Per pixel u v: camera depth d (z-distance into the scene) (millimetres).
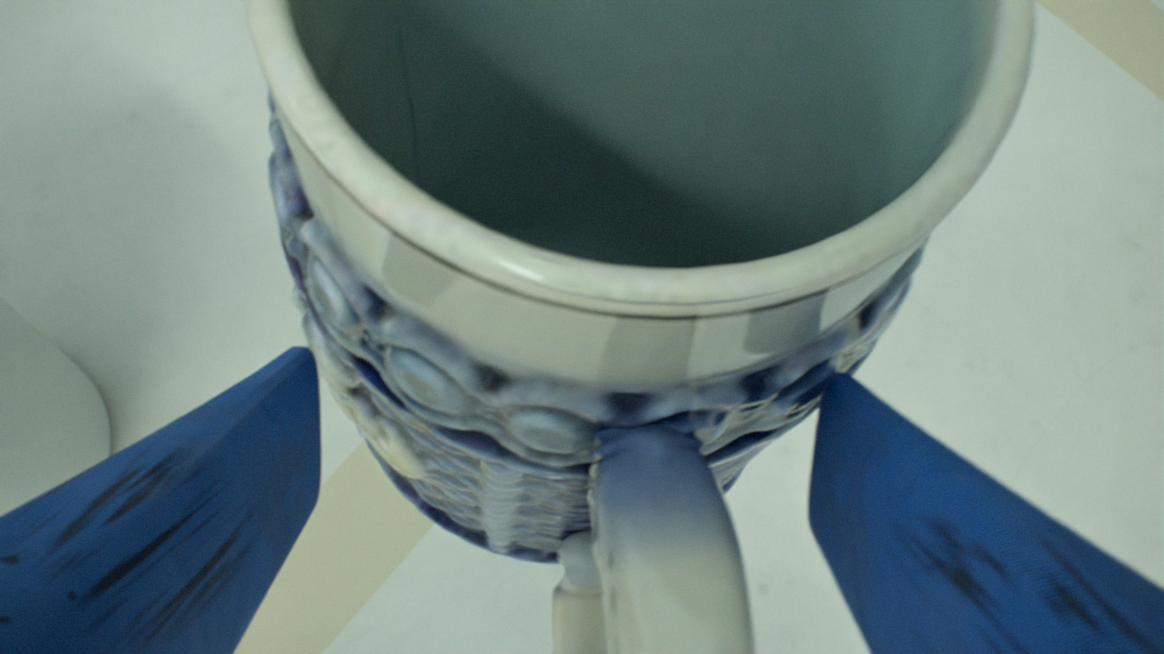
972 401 332
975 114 81
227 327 309
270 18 79
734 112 155
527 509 135
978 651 64
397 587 296
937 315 339
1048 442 332
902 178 101
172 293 310
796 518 315
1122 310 348
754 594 308
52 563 58
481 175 185
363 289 95
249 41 334
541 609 299
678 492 89
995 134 80
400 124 149
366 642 291
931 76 100
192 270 312
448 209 75
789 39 133
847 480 94
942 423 329
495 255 73
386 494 302
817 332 91
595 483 100
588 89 166
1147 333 347
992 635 63
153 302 308
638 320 75
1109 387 340
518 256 73
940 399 331
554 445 99
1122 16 379
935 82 98
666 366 86
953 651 68
